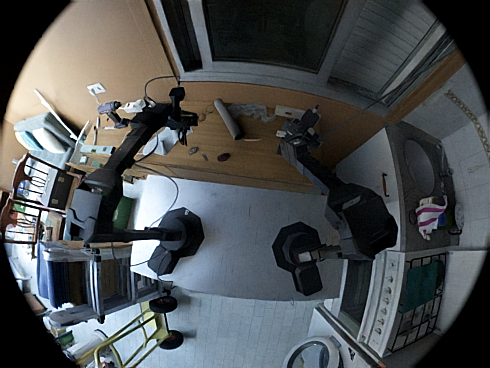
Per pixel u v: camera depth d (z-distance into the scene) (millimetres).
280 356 941
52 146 928
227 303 1132
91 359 515
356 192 222
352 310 791
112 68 566
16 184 492
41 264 374
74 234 157
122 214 1228
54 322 229
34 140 958
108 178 200
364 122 763
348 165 1145
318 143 476
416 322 359
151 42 456
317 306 1110
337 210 225
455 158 489
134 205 1378
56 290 365
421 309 381
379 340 395
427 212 444
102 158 788
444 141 572
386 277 552
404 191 549
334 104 708
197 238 565
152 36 428
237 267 543
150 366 817
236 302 1136
